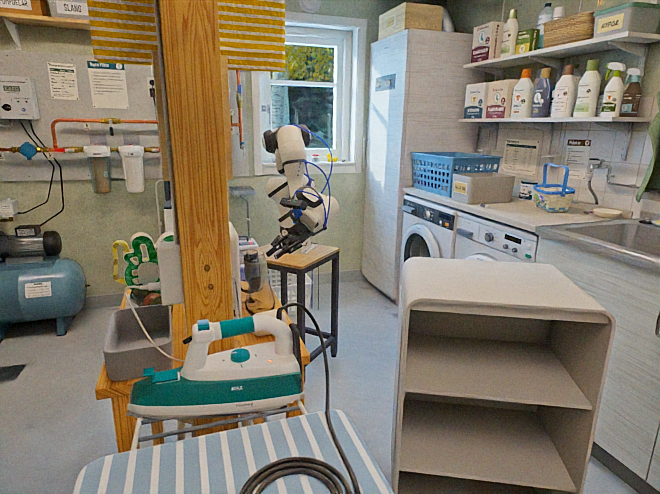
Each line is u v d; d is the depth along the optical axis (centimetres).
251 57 123.7
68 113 278.0
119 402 101.5
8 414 202.4
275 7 122.4
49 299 264.2
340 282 373.8
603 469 175.1
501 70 285.4
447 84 292.5
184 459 58.9
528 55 234.8
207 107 78.5
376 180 334.2
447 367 136.0
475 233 231.9
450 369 134.9
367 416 203.4
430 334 156.8
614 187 220.1
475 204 239.2
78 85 275.9
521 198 254.1
